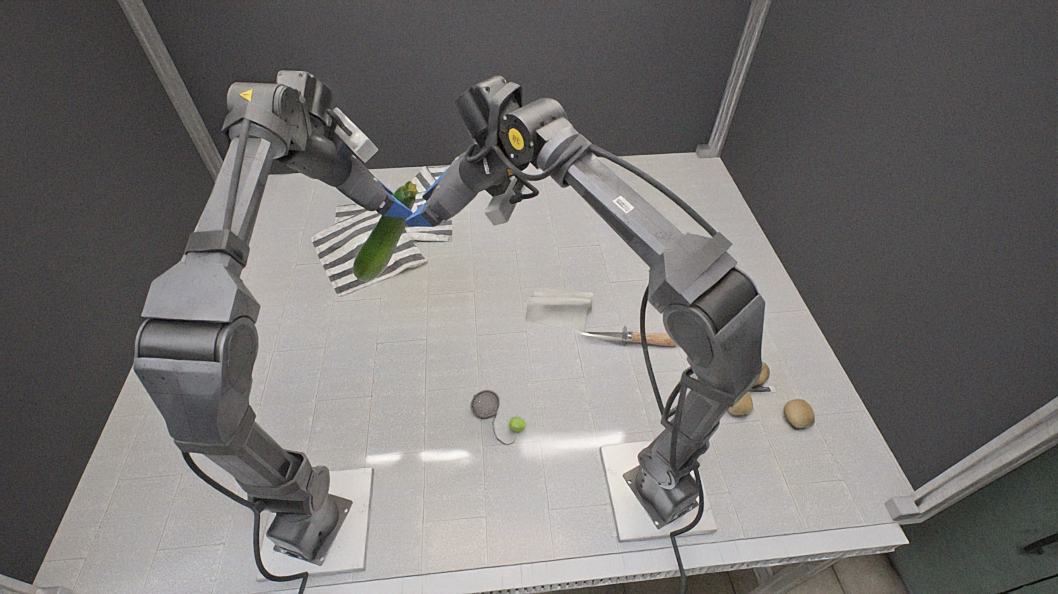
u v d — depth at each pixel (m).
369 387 0.952
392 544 0.779
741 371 0.528
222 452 0.513
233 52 1.126
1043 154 0.611
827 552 0.781
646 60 1.234
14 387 0.733
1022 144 0.634
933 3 0.741
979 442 0.719
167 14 1.059
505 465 0.860
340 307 1.074
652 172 1.385
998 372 0.685
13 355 0.735
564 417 0.917
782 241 1.159
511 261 1.165
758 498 0.829
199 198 1.249
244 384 0.499
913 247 0.806
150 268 1.048
